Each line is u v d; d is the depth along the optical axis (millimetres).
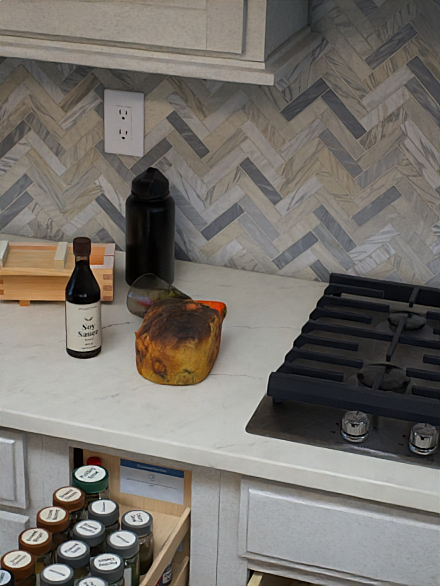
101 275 2129
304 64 2133
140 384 1900
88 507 1754
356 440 1740
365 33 2079
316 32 2104
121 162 2318
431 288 2148
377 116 2129
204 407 1840
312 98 2153
